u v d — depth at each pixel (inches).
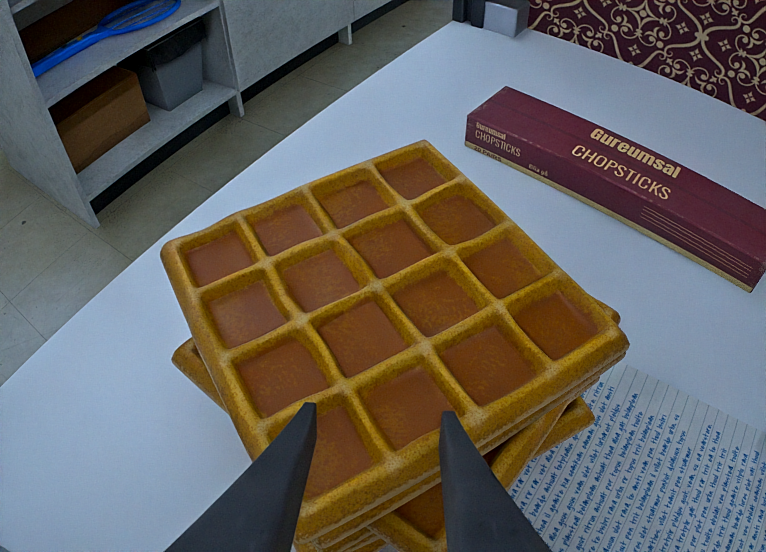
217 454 11.77
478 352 9.44
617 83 21.41
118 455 11.65
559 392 9.00
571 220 16.27
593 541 10.43
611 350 9.31
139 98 60.49
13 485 10.95
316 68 77.93
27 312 50.55
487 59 22.32
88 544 10.25
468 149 18.37
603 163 16.01
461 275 10.29
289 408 8.54
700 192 15.28
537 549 4.47
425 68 21.78
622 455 11.63
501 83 21.09
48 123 46.92
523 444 9.34
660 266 15.13
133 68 61.46
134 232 57.41
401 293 10.24
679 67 21.30
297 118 69.80
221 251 10.96
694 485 11.04
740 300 14.31
